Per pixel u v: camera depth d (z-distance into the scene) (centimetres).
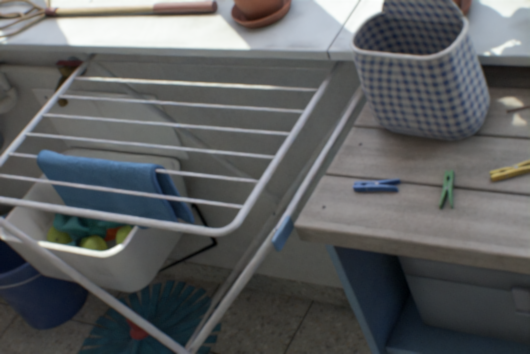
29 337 282.9
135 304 277.3
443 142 152.9
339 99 196.2
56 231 245.5
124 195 179.2
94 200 185.7
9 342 284.3
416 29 153.6
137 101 190.3
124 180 176.7
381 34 156.3
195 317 265.8
